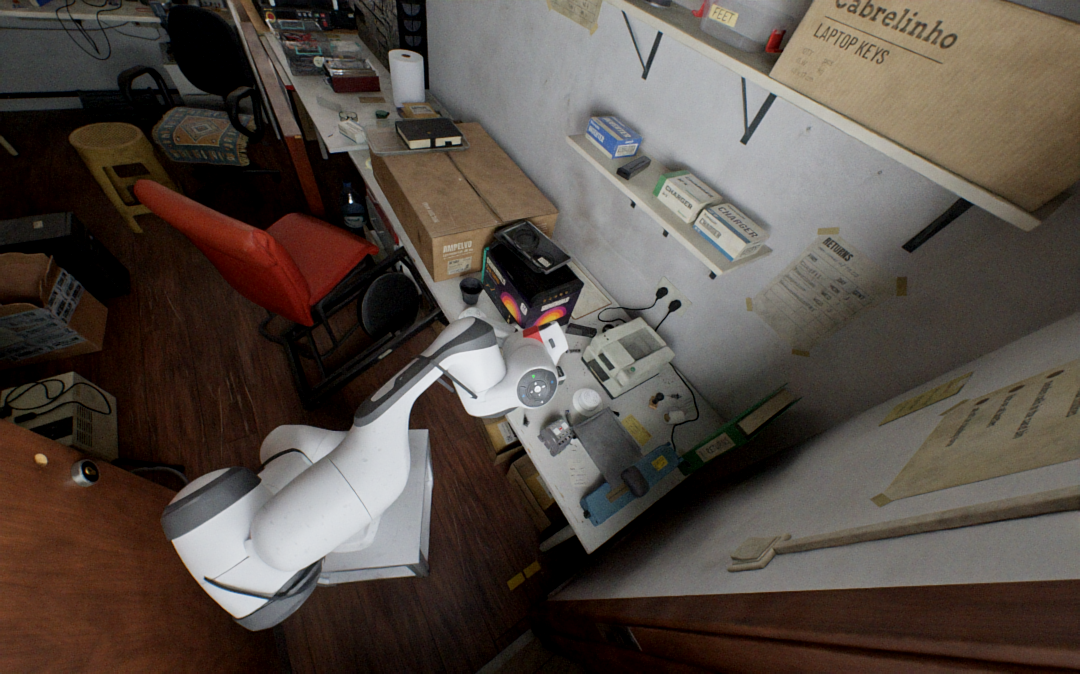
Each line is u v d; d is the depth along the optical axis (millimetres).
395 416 498
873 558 381
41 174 2389
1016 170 507
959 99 526
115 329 1867
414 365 542
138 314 1938
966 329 756
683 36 799
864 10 570
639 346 1386
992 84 499
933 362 816
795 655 338
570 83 1424
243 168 2599
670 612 550
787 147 907
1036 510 294
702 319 1287
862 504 504
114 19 2298
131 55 2804
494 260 1326
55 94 2724
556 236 1808
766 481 956
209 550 426
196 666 833
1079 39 438
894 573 341
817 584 403
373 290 1870
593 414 1249
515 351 640
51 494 656
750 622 391
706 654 465
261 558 414
